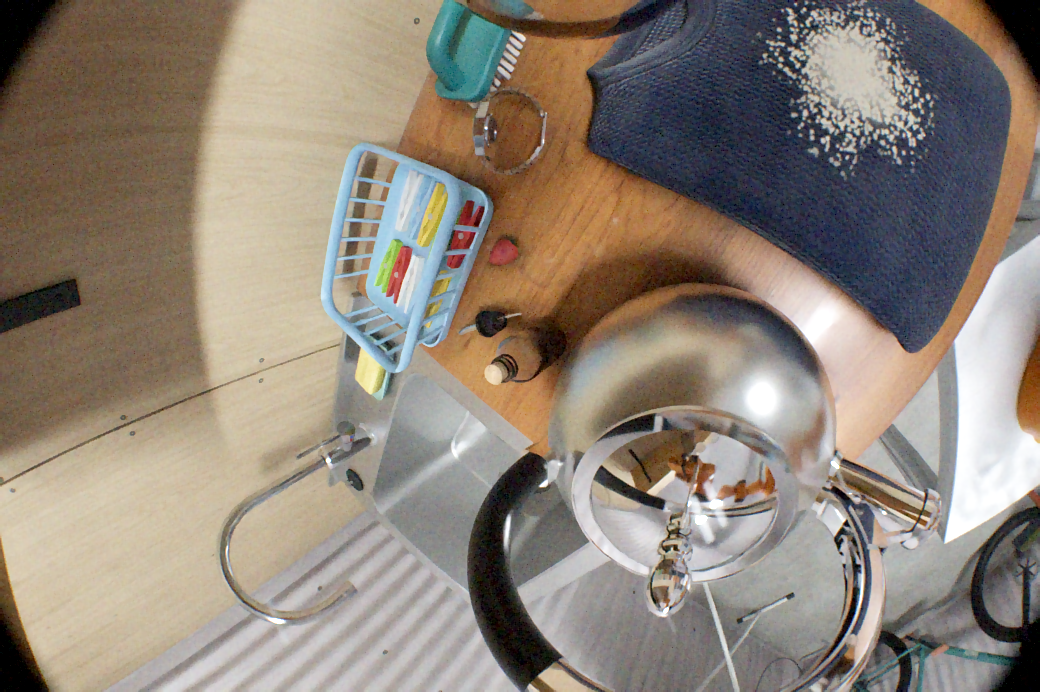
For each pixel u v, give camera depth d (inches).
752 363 5.14
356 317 18.45
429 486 31.68
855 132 4.30
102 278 5.31
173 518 12.25
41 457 3.74
